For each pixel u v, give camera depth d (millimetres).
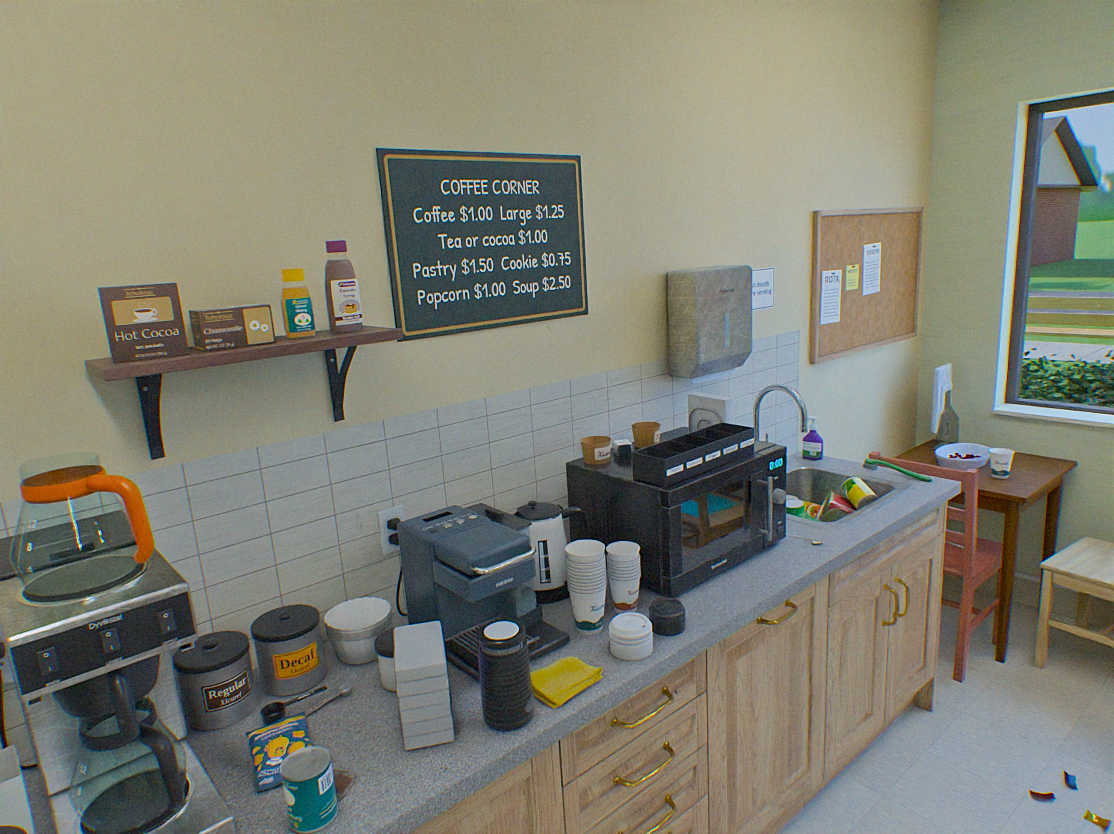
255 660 1651
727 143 2462
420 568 1620
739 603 1793
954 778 2424
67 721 1166
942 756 2526
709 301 2295
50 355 1326
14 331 1287
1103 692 2809
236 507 1577
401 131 1703
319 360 1652
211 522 1548
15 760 1151
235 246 1504
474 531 1593
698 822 1824
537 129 1951
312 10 1538
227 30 1439
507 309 1958
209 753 1363
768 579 1907
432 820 1278
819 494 2754
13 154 1253
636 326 2300
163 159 1399
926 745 2584
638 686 1532
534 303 2015
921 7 3173
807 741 2157
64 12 1271
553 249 2032
